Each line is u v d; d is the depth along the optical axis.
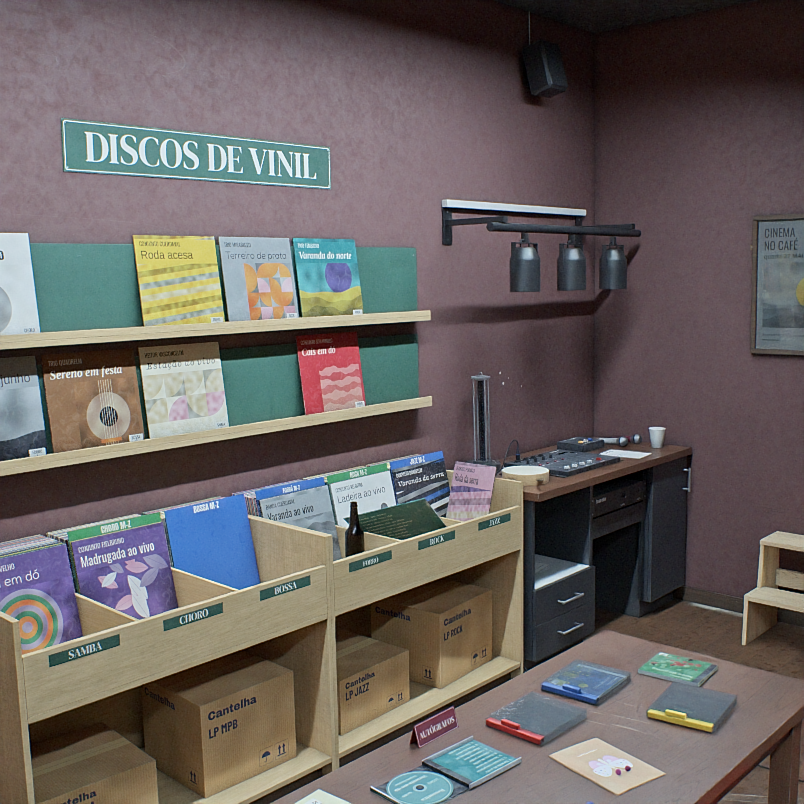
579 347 5.034
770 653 4.195
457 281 4.278
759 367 4.532
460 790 1.705
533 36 4.563
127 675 2.560
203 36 3.224
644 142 4.817
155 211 3.140
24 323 2.790
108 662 2.515
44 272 2.863
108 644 2.511
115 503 3.107
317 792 1.711
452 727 1.945
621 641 2.399
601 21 4.711
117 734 2.894
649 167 4.813
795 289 4.366
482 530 3.649
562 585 4.047
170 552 3.082
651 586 4.624
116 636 2.527
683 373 4.803
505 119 4.449
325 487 3.550
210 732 2.891
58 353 2.928
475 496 3.807
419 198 4.060
